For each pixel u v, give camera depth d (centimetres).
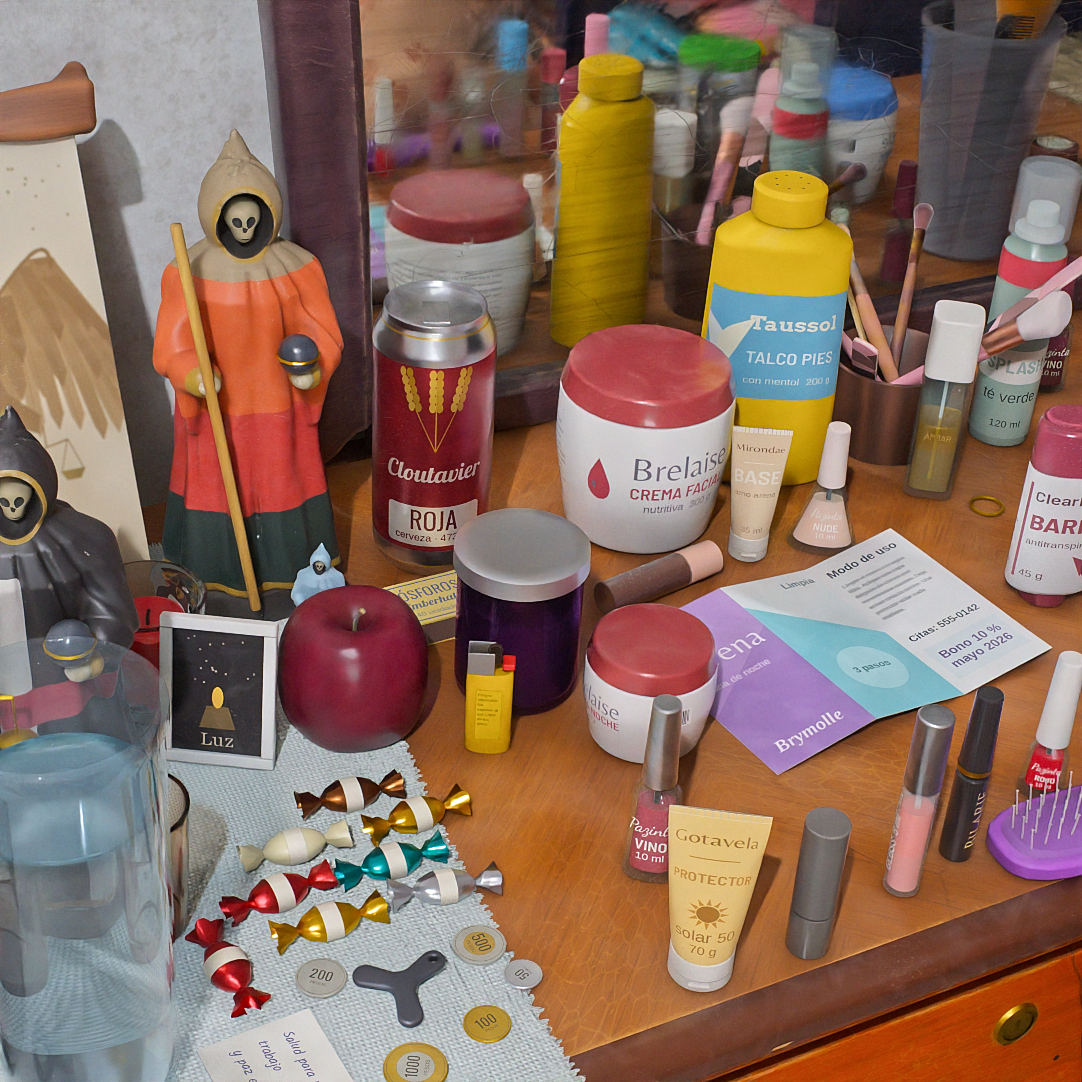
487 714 94.5
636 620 95.9
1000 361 120.2
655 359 108.8
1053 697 92.3
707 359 109.2
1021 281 117.0
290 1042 79.8
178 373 94.8
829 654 102.9
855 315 122.6
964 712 100.7
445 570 107.9
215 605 103.1
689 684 93.0
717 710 99.6
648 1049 81.2
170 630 91.5
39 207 96.0
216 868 88.2
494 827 91.6
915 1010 92.8
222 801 91.9
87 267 97.4
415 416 101.8
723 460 109.4
